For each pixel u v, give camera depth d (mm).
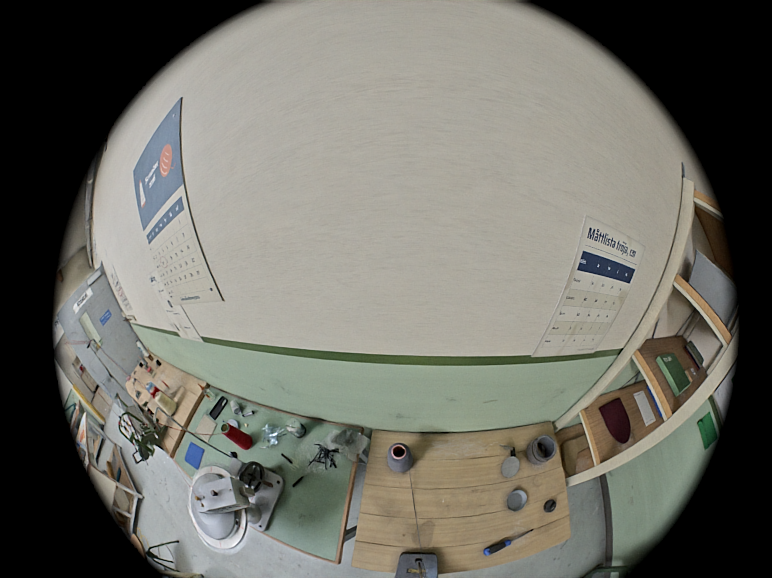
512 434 665
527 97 101
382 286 328
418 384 502
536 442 552
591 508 485
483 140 166
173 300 404
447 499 502
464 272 296
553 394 518
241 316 412
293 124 159
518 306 322
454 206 234
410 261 295
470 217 240
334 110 151
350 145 188
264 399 757
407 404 582
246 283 345
